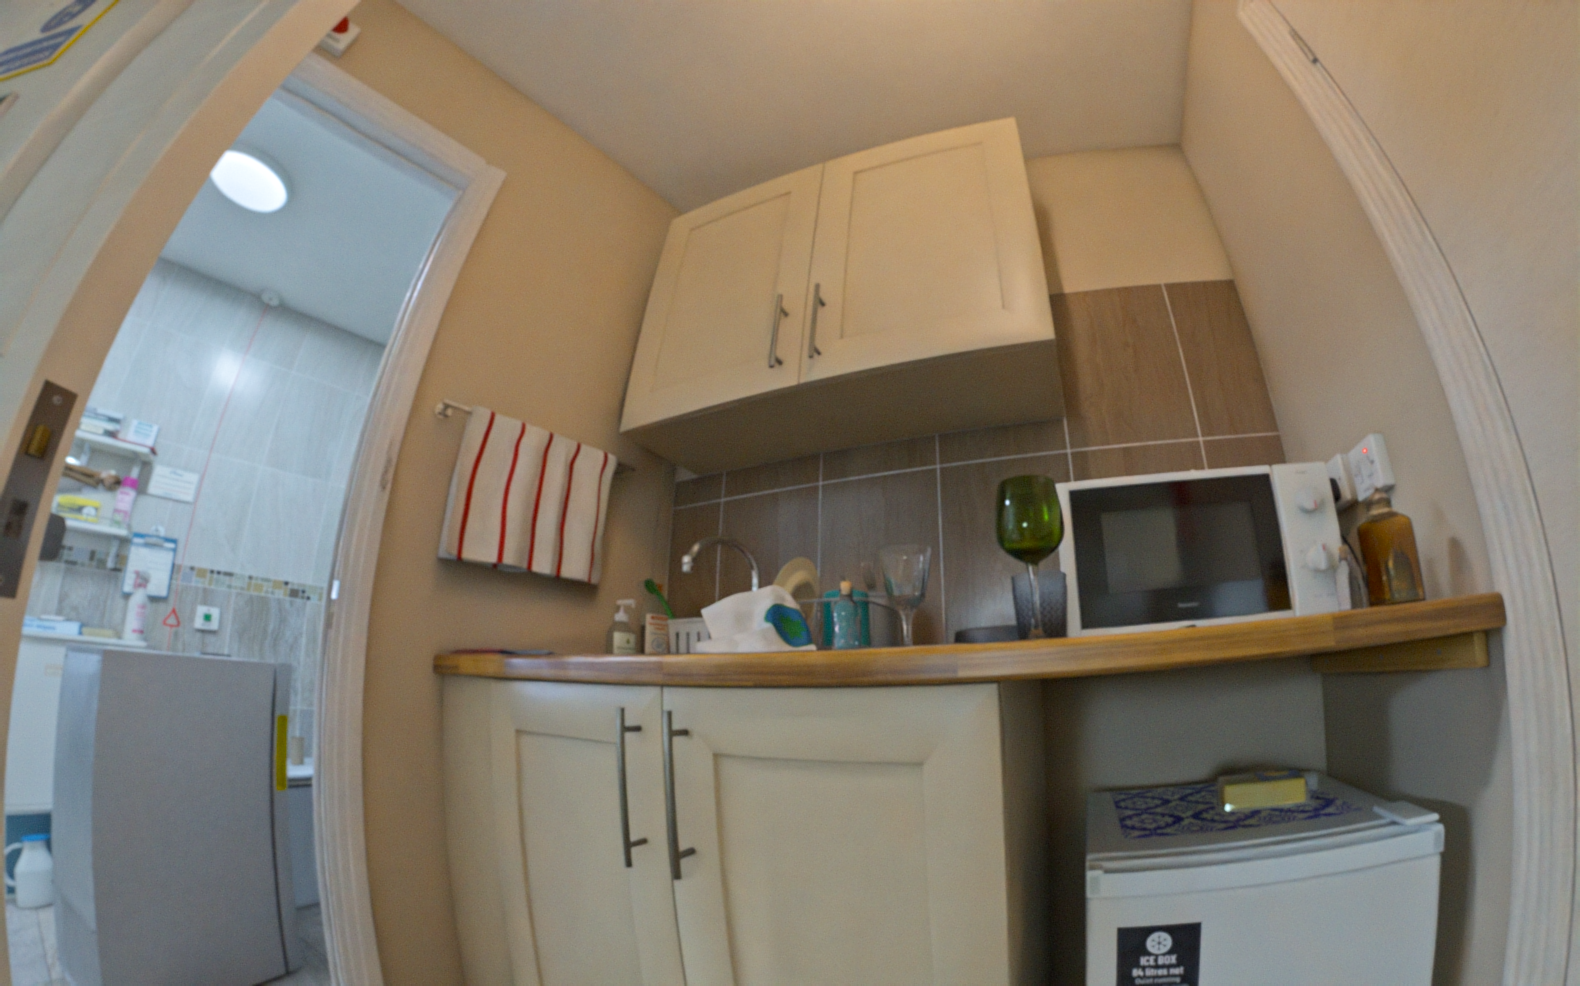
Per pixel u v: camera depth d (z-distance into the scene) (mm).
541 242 1032
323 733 574
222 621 1065
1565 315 297
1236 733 997
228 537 1103
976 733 555
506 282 956
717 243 1193
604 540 1217
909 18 938
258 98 191
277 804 733
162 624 864
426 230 1222
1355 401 737
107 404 684
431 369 808
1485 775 456
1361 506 769
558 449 1047
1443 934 482
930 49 1029
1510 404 395
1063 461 1192
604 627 1189
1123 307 1231
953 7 913
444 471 842
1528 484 386
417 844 682
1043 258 1313
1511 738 403
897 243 1043
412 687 742
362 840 582
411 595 764
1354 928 460
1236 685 1016
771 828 593
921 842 551
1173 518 793
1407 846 464
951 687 570
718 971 563
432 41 658
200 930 469
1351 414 758
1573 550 333
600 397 1224
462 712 771
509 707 731
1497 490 425
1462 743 508
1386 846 472
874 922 543
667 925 592
